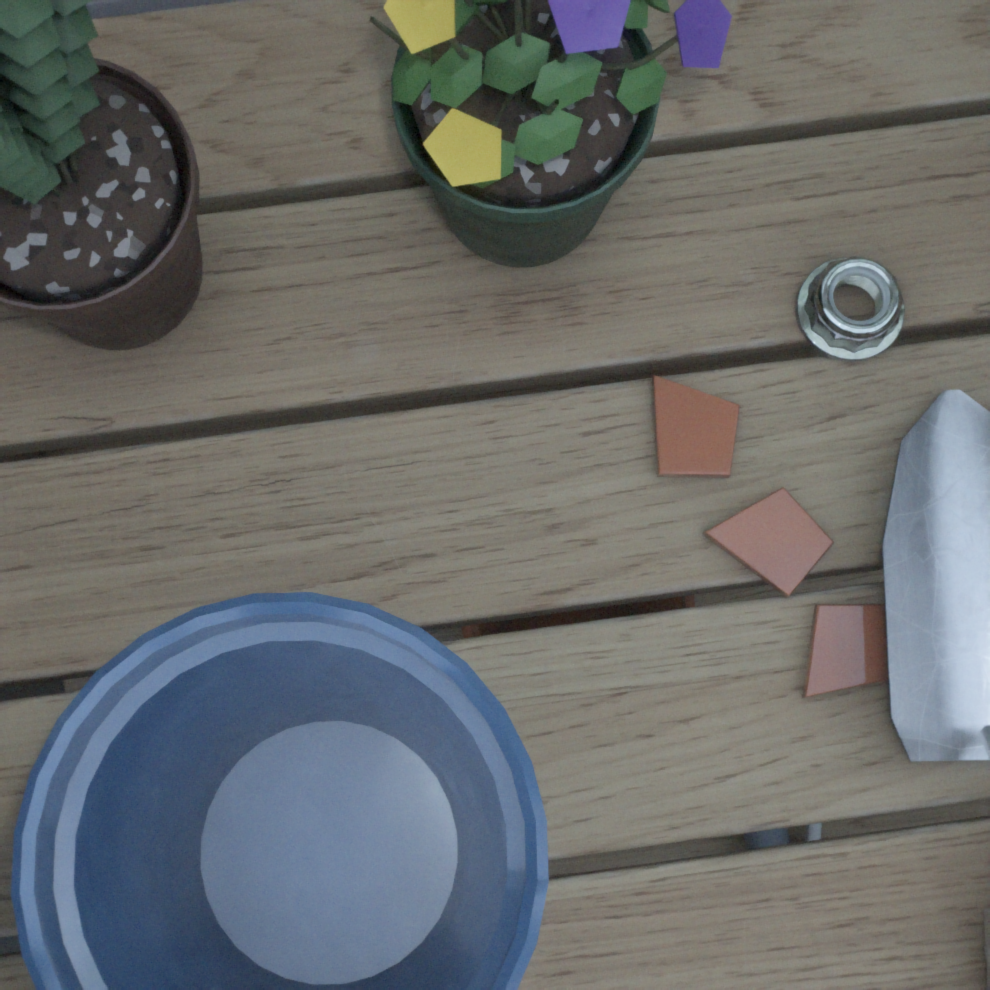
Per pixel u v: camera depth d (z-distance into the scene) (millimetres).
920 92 589
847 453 558
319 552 551
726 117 587
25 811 404
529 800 404
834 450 559
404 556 550
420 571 549
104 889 441
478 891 464
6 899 525
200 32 594
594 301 571
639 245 575
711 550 551
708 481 556
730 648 543
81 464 557
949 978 519
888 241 576
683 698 539
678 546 551
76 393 563
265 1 597
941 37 594
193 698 456
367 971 512
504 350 567
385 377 564
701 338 568
